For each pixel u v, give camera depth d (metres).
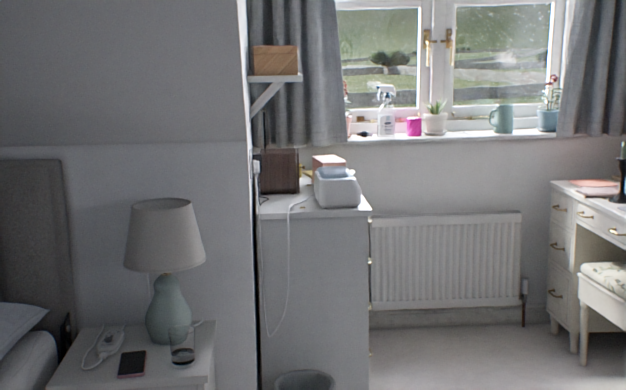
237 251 2.372
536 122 3.683
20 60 1.892
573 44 3.303
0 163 2.194
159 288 2.163
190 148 2.286
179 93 2.051
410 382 3.125
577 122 3.488
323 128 3.260
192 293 2.391
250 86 3.228
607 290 2.998
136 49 1.875
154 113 2.130
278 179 2.837
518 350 3.430
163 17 1.777
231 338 2.436
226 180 2.317
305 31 3.278
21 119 2.121
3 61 1.893
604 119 3.467
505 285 3.604
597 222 3.029
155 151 2.280
